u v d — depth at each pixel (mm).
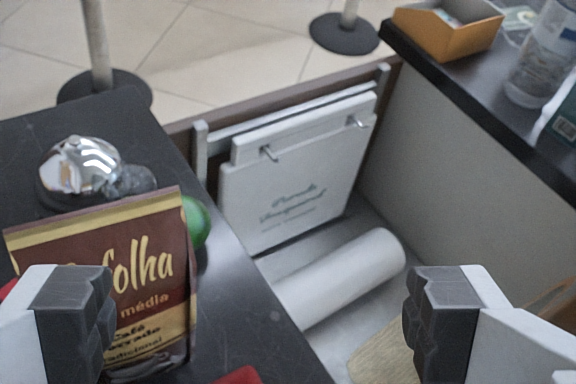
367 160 937
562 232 649
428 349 99
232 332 435
